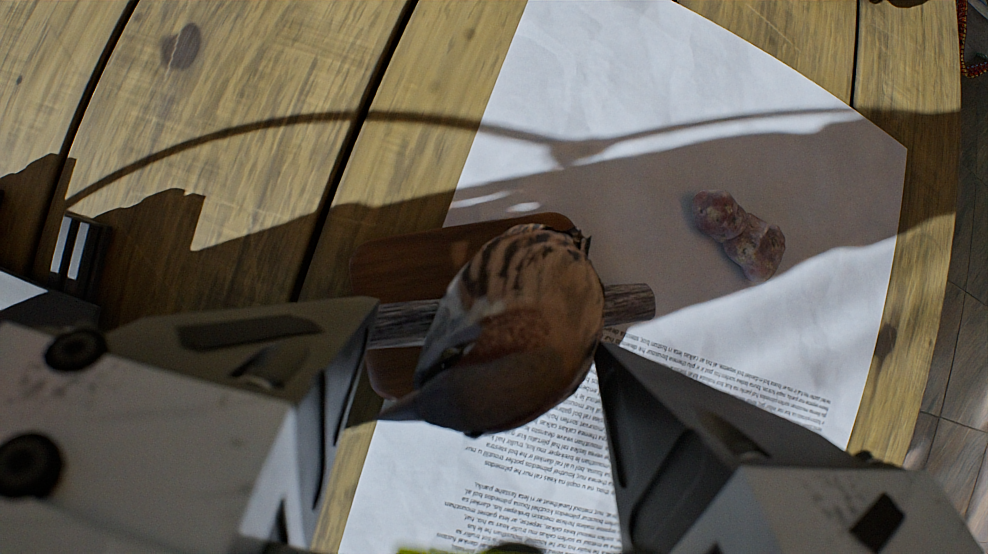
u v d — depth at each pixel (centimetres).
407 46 23.4
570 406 24.4
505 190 24.1
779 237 24.6
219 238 21.7
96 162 20.5
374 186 23.0
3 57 19.1
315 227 22.8
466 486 23.4
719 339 26.0
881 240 28.5
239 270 21.9
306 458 6.0
